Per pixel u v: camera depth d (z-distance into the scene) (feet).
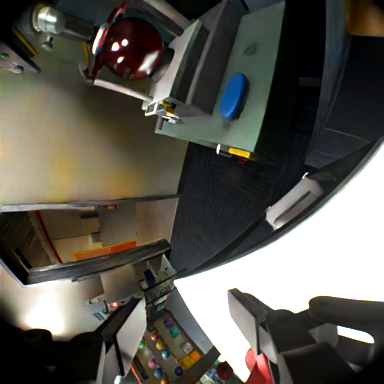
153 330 5.273
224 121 1.169
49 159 1.543
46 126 1.296
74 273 2.514
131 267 4.107
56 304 1.798
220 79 1.127
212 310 0.401
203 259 4.196
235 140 1.089
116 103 2.210
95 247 8.578
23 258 2.293
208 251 4.011
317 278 0.169
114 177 2.887
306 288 0.181
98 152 2.365
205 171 4.114
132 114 2.601
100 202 2.753
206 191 4.084
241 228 3.133
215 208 3.805
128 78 0.924
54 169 1.683
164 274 5.248
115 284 3.113
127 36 0.527
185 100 1.045
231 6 0.666
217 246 3.722
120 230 10.239
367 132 0.259
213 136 1.281
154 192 4.049
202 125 1.401
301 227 0.217
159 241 6.008
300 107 1.990
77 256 7.236
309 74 1.446
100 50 0.513
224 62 1.047
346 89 0.179
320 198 0.248
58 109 1.360
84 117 1.835
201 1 0.723
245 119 1.003
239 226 3.180
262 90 0.857
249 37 0.838
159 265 5.908
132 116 2.623
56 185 1.794
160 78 1.080
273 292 0.238
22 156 1.056
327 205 0.180
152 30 0.604
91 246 8.242
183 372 2.805
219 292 0.378
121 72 0.802
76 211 6.706
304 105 1.919
